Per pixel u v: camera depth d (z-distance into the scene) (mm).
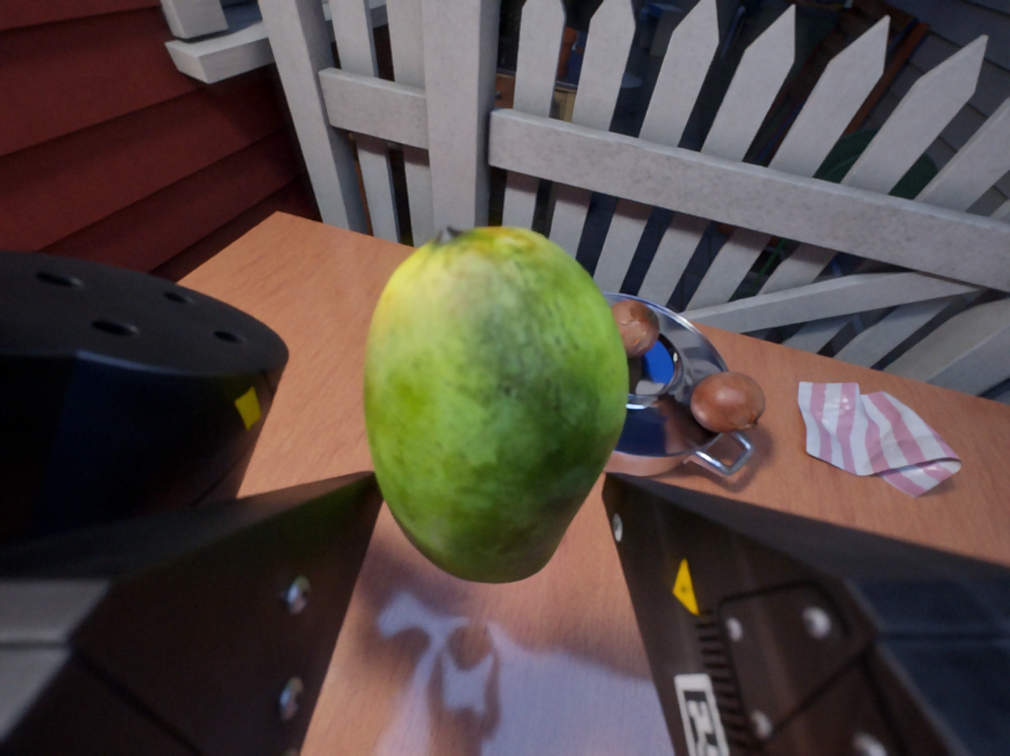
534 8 571
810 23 2407
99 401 72
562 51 1389
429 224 892
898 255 631
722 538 63
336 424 492
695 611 70
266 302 611
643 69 4629
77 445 73
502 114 652
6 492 69
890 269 673
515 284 74
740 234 713
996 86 1269
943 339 728
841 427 563
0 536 72
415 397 80
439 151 691
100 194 573
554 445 87
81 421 72
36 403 67
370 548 407
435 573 399
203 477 92
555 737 331
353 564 103
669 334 572
